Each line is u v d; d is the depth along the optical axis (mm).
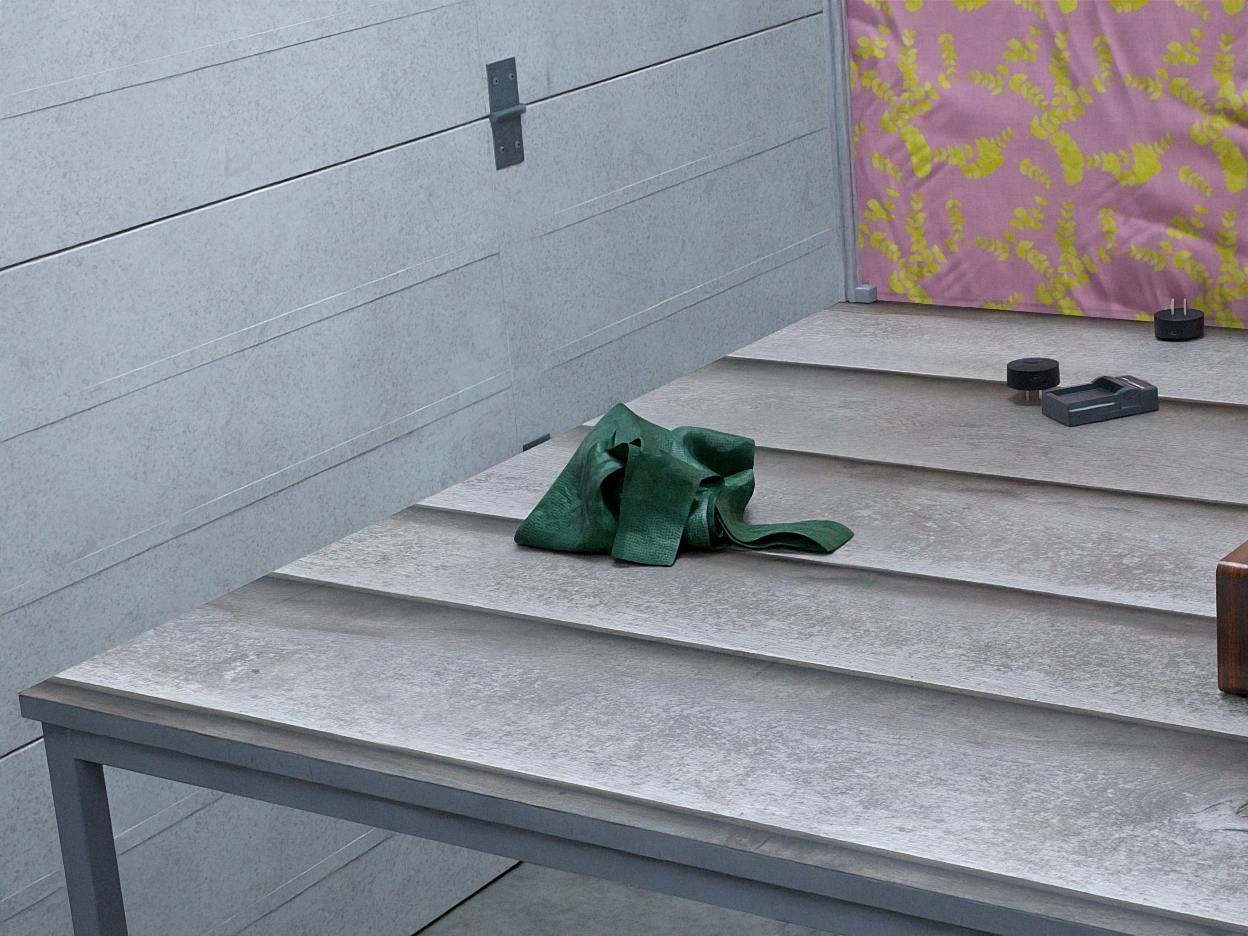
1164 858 1681
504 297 3696
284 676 2106
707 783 1846
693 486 2291
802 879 1720
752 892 1760
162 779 3231
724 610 2167
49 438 3022
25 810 3050
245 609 2262
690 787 1842
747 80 4161
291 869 3448
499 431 3721
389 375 3510
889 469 2486
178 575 3218
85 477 3074
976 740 1879
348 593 2280
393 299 3501
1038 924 1626
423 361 3566
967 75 2952
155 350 3147
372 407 3488
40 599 3036
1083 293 2949
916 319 3002
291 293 3335
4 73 2913
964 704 1942
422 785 1891
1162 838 1708
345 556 2374
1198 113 2812
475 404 3670
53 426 3025
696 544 2296
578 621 2170
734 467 2380
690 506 2293
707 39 4056
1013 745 1865
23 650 3022
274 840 3414
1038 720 1903
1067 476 2424
